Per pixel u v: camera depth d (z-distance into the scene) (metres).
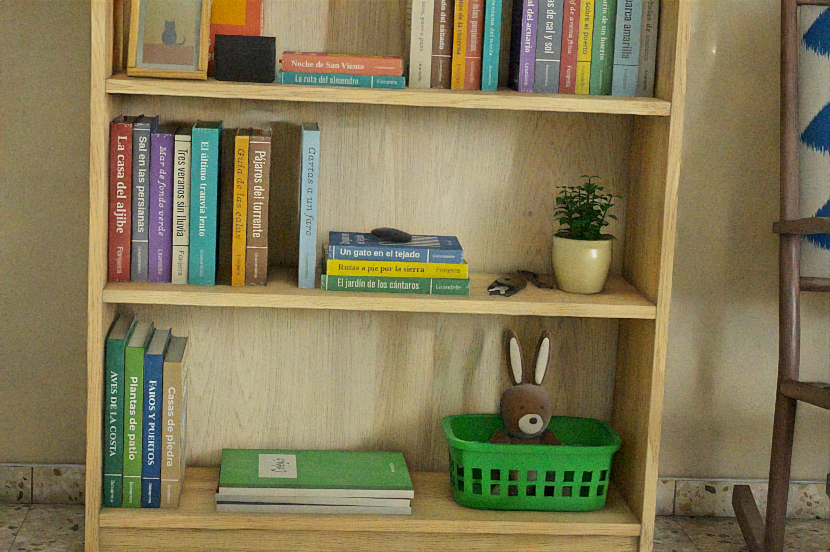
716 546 2.990
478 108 2.982
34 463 3.048
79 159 2.962
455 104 2.688
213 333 3.013
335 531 2.812
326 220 2.994
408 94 2.680
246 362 3.027
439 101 2.686
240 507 2.799
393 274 2.779
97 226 2.672
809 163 2.834
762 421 3.149
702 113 3.038
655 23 2.817
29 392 3.027
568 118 2.998
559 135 3.002
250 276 2.782
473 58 2.807
